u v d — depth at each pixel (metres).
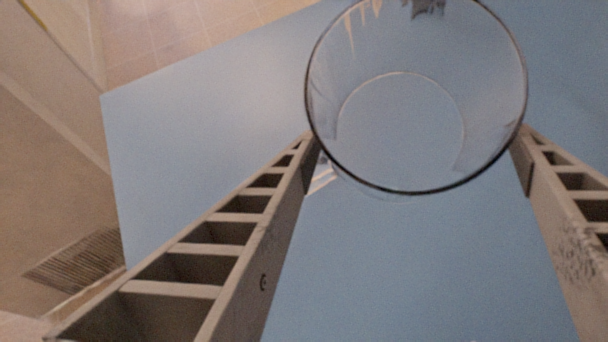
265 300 0.096
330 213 0.394
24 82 0.716
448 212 0.373
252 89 0.493
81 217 0.986
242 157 0.446
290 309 0.357
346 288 0.357
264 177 0.124
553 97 0.412
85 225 1.013
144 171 0.462
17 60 0.744
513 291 0.331
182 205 0.430
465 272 0.345
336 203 0.398
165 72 0.536
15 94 0.699
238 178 0.434
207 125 0.478
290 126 0.455
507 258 0.344
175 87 0.519
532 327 0.316
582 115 0.396
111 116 0.515
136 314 0.087
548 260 0.338
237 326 0.080
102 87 1.605
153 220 0.428
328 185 0.410
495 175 0.382
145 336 0.091
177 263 0.095
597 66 0.420
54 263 1.053
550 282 0.329
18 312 1.121
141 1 1.931
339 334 0.339
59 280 1.111
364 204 0.392
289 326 0.350
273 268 0.101
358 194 0.399
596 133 0.384
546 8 0.470
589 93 0.406
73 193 0.920
